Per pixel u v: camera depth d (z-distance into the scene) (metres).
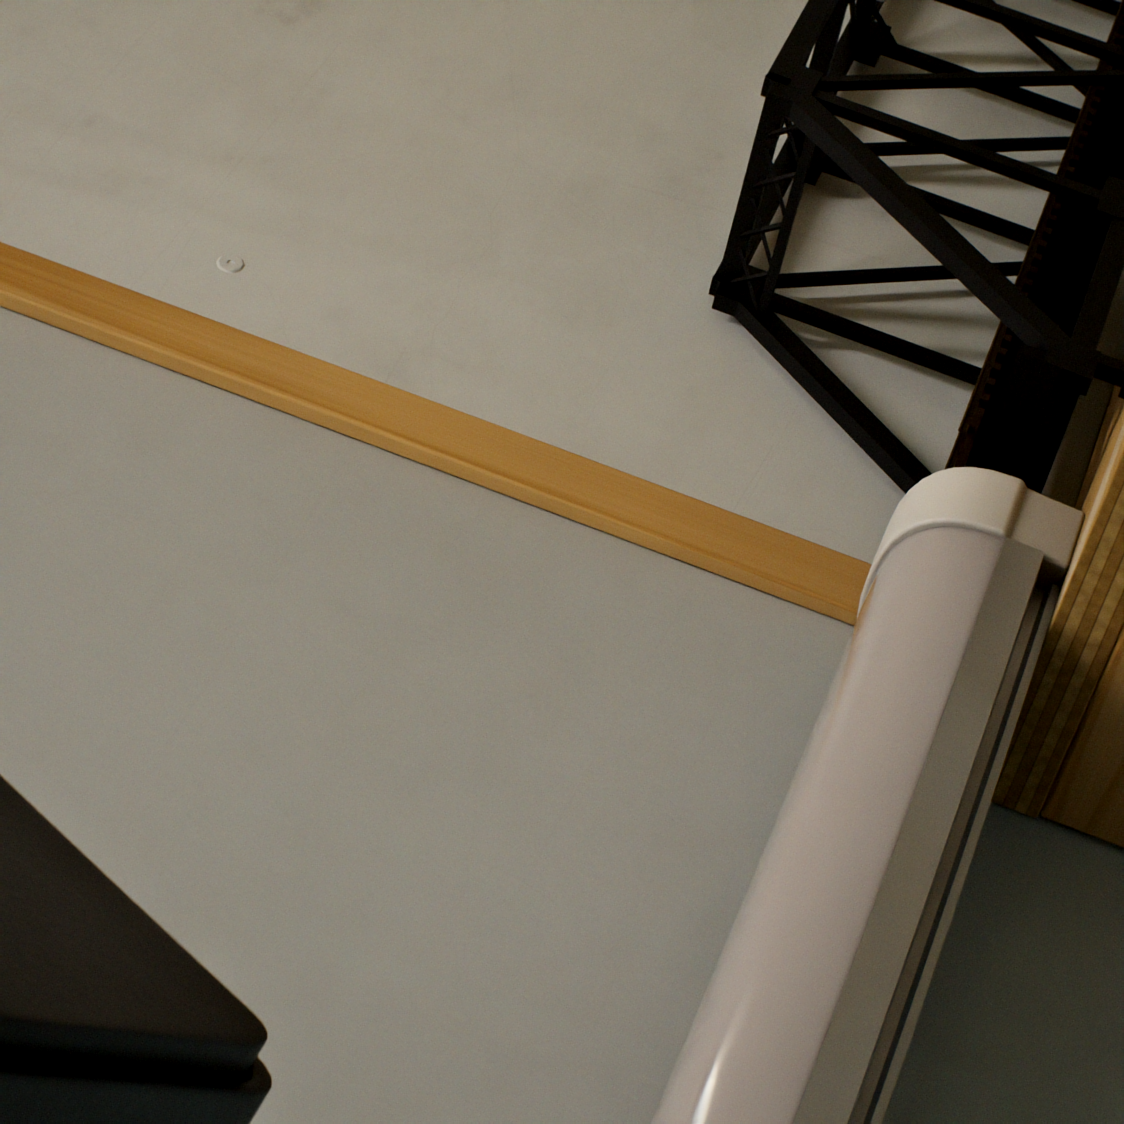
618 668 0.733
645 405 0.801
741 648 0.745
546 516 0.768
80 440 0.760
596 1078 0.642
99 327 0.784
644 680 0.732
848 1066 0.569
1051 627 0.675
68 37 0.881
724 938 0.676
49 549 0.730
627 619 0.746
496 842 0.686
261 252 0.822
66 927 0.133
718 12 0.948
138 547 0.736
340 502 0.759
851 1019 0.578
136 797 0.677
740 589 0.761
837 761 0.636
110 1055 0.125
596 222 0.856
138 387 0.778
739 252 0.821
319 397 0.778
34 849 0.140
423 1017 0.646
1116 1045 0.672
